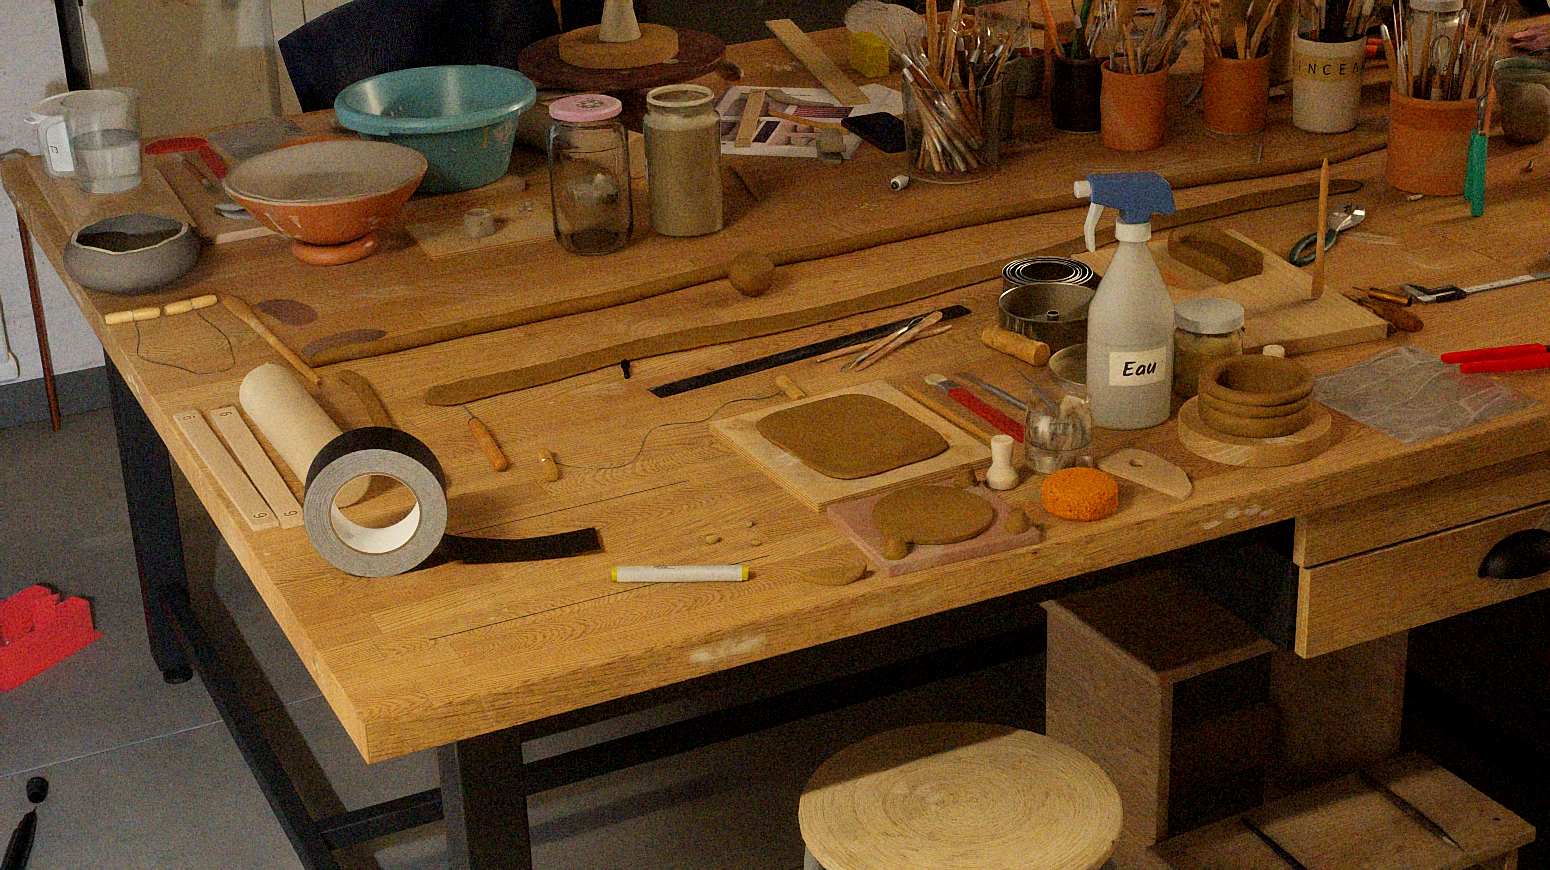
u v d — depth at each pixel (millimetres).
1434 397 2458
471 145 3085
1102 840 2203
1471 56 3039
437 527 2166
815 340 2656
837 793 2289
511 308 2775
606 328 2709
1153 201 2335
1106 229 2931
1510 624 3661
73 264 2819
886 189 3116
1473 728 3077
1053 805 2258
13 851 3188
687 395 2529
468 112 3256
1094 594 2821
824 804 2273
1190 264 2769
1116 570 2331
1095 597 2814
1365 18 3187
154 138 3428
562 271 2880
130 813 3314
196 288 2870
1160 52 3208
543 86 3540
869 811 2259
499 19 3729
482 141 3092
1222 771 3078
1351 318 2613
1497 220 2933
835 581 2131
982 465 2338
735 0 5090
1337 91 3232
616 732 3464
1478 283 2744
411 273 2892
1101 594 2820
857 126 3333
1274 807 2819
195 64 4454
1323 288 2659
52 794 3365
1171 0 3736
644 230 3003
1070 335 2591
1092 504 2218
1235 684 3528
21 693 3624
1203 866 2716
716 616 2090
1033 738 2367
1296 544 2357
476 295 2817
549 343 2674
